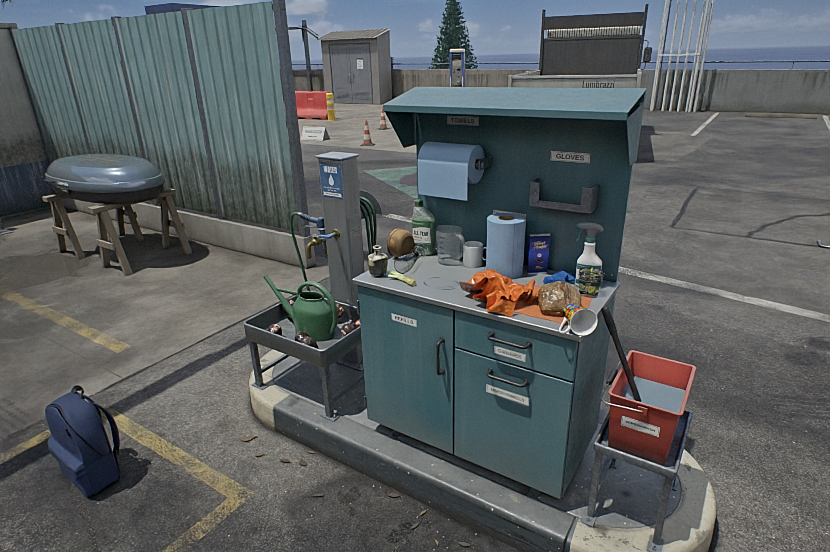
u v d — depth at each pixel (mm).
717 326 3604
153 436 2692
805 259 4690
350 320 2849
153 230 6002
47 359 3422
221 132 4810
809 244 5040
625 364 1859
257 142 4603
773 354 3258
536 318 1790
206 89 4736
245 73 4384
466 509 2111
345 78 21527
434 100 2042
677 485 2101
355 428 2480
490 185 2202
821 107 14382
